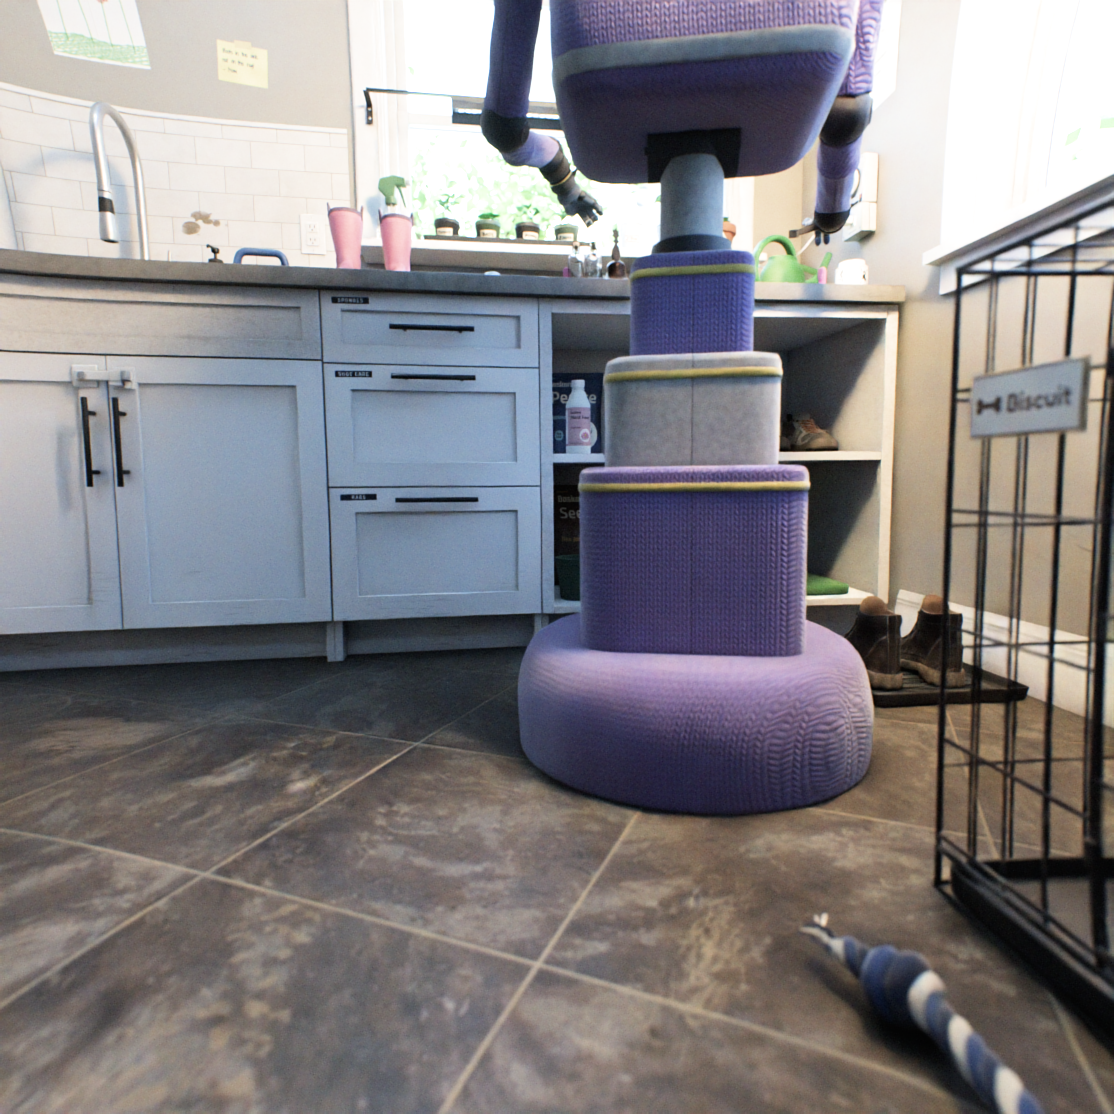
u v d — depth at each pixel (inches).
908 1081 21.37
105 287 61.93
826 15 37.26
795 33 37.35
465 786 40.42
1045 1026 23.77
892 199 74.58
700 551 40.25
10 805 39.49
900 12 73.69
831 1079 21.25
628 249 84.60
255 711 53.86
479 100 82.77
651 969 25.59
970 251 62.55
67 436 62.72
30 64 81.07
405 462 66.62
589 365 91.44
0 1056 23.75
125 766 43.98
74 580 63.73
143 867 32.69
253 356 64.02
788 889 30.43
